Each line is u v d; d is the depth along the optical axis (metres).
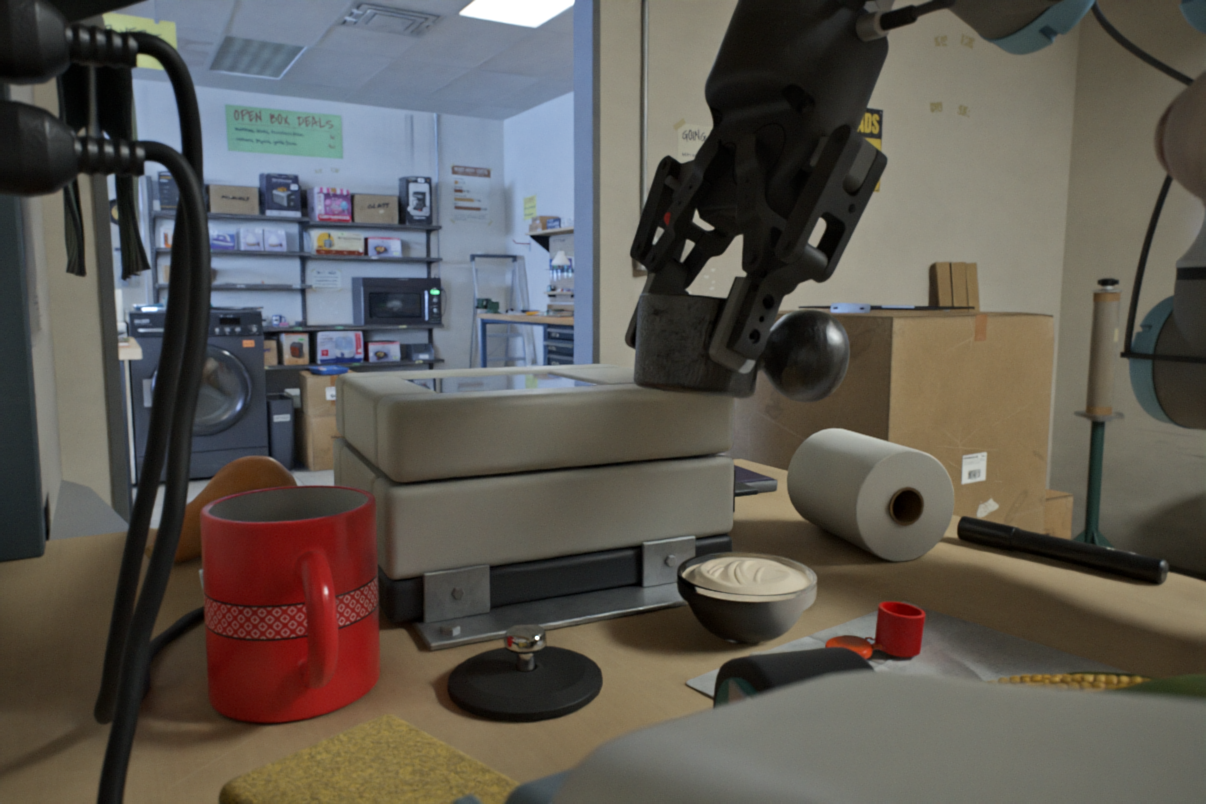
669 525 0.584
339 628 0.412
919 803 0.073
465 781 0.296
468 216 8.975
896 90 3.297
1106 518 3.791
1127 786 0.070
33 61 0.269
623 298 2.801
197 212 0.298
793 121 0.384
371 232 8.508
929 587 0.593
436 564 0.517
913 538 0.648
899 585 0.597
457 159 8.860
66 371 2.073
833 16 0.380
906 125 3.341
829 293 3.235
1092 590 0.590
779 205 0.389
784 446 2.433
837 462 0.670
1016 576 0.618
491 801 0.285
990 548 0.684
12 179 0.268
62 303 2.056
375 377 0.639
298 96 8.019
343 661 0.415
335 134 8.251
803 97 0.385
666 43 2.786
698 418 0.585
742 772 0.090
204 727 0.403
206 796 0.349
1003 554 0.669
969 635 0.509
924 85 3.366
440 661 0.473
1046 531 2.839
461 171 8.892
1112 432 3.747
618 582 0.572
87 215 2.063
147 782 0.359
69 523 1.288
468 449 0.518
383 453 0.514
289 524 0.395
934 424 2.221
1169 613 0.550
